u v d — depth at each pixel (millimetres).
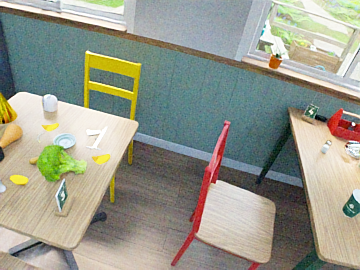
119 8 1920
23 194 839
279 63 1588
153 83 1908
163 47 1721
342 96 1647
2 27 1868
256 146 2053
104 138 1142
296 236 1793
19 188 853
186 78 1828
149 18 1625
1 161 923
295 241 1758
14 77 2151
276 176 2197
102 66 1574
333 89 1586
